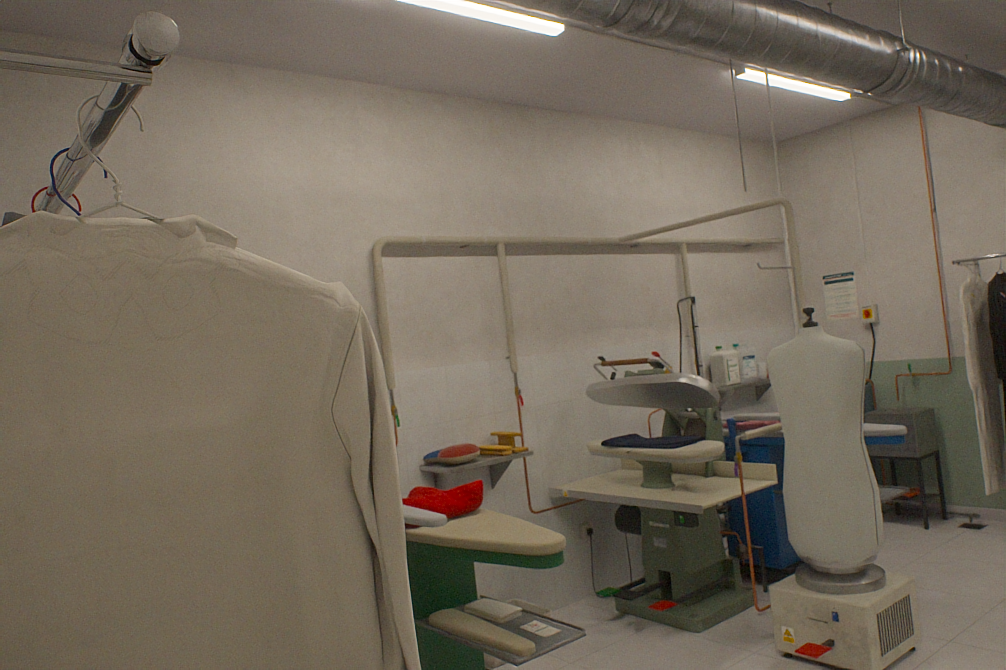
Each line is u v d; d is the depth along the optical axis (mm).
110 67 529
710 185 5670
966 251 5209
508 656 2460
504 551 2494
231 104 3487
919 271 5461
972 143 5128
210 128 3419
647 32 2497
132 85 585
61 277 620
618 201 5036
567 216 4738
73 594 606
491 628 2644
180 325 679
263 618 714
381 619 790
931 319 5423
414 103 4105
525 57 3827
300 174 3667
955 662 3235
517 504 4304
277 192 3589
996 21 4058
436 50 3616
